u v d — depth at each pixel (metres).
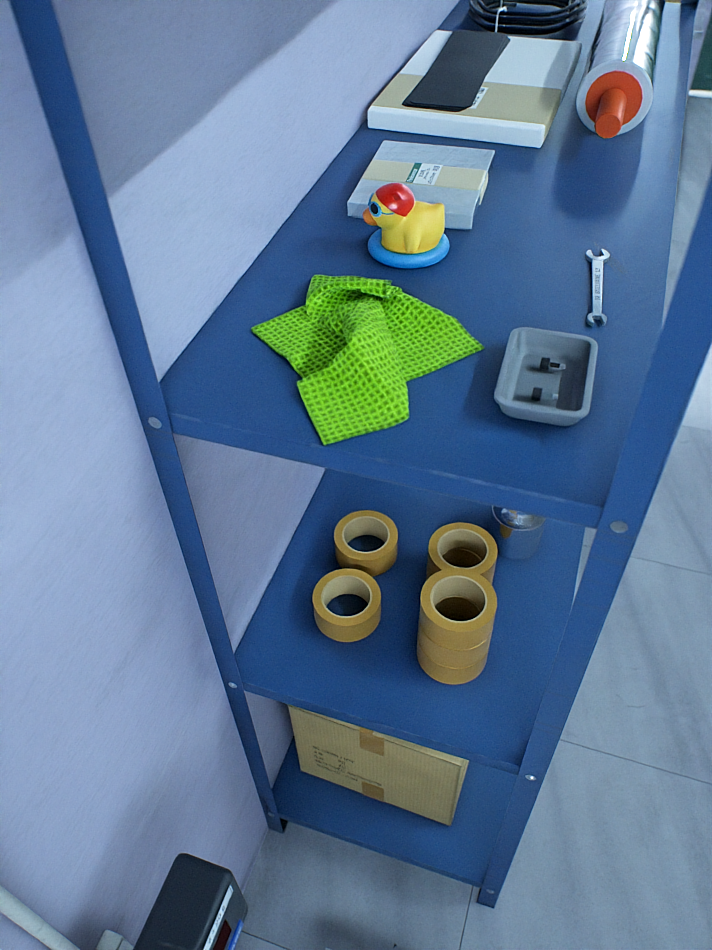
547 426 0.740
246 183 0.905
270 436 0.745
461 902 1.563
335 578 1.245
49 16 0.511
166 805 1.086
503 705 1.136
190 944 0.774
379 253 0.942
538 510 0.696
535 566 1.309
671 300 0.509
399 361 0.795
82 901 0.902
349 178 1.113
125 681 0.885
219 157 0.830
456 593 1.153
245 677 1.181
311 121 1.051
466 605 1.164
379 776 1.496
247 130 0.878
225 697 1.224
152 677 0.952
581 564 2.137
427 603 1.093
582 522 0.688
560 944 1.506
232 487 1.064
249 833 1.535
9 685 0.677
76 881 0.877
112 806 0.923
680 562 2.131
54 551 0.698
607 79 1.127
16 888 0.760
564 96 1.298
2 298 0.567
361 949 1.511
